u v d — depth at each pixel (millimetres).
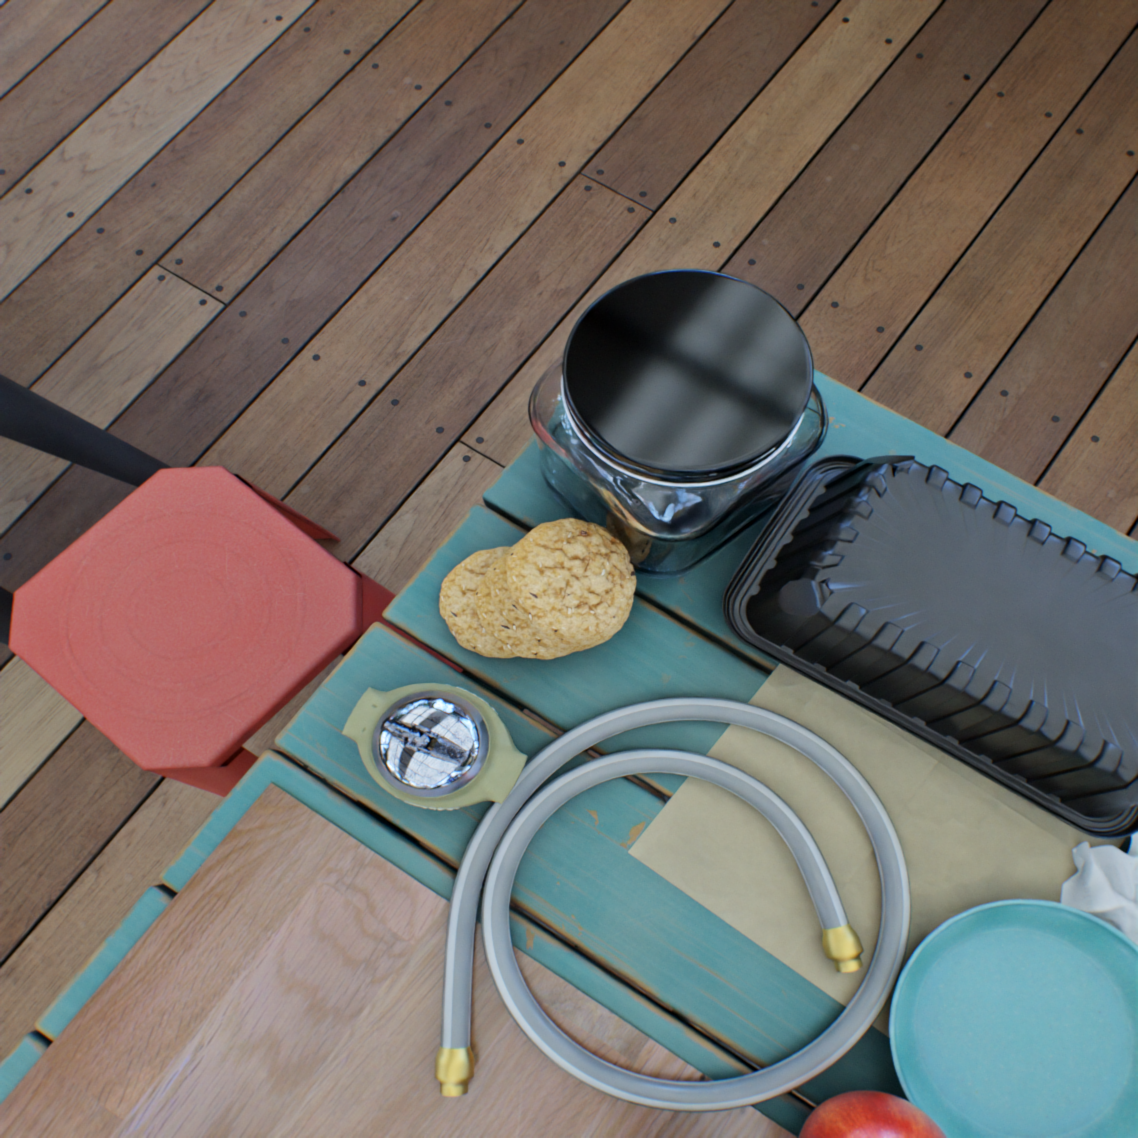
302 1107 518
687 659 584
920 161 1552
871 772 564
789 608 515
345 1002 532
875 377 1441
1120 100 1572
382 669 584
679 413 453
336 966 537
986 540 524
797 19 1624
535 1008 519
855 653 514
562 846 555
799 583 512
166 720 865
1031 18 1619
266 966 537
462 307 1481
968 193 1527
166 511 919
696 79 1593
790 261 1497
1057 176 1534
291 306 1486
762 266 1495
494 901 532
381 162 1556
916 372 1442
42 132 1579
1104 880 528
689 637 588
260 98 1593
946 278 1503
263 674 876
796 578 517
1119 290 1477
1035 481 1395
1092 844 551
